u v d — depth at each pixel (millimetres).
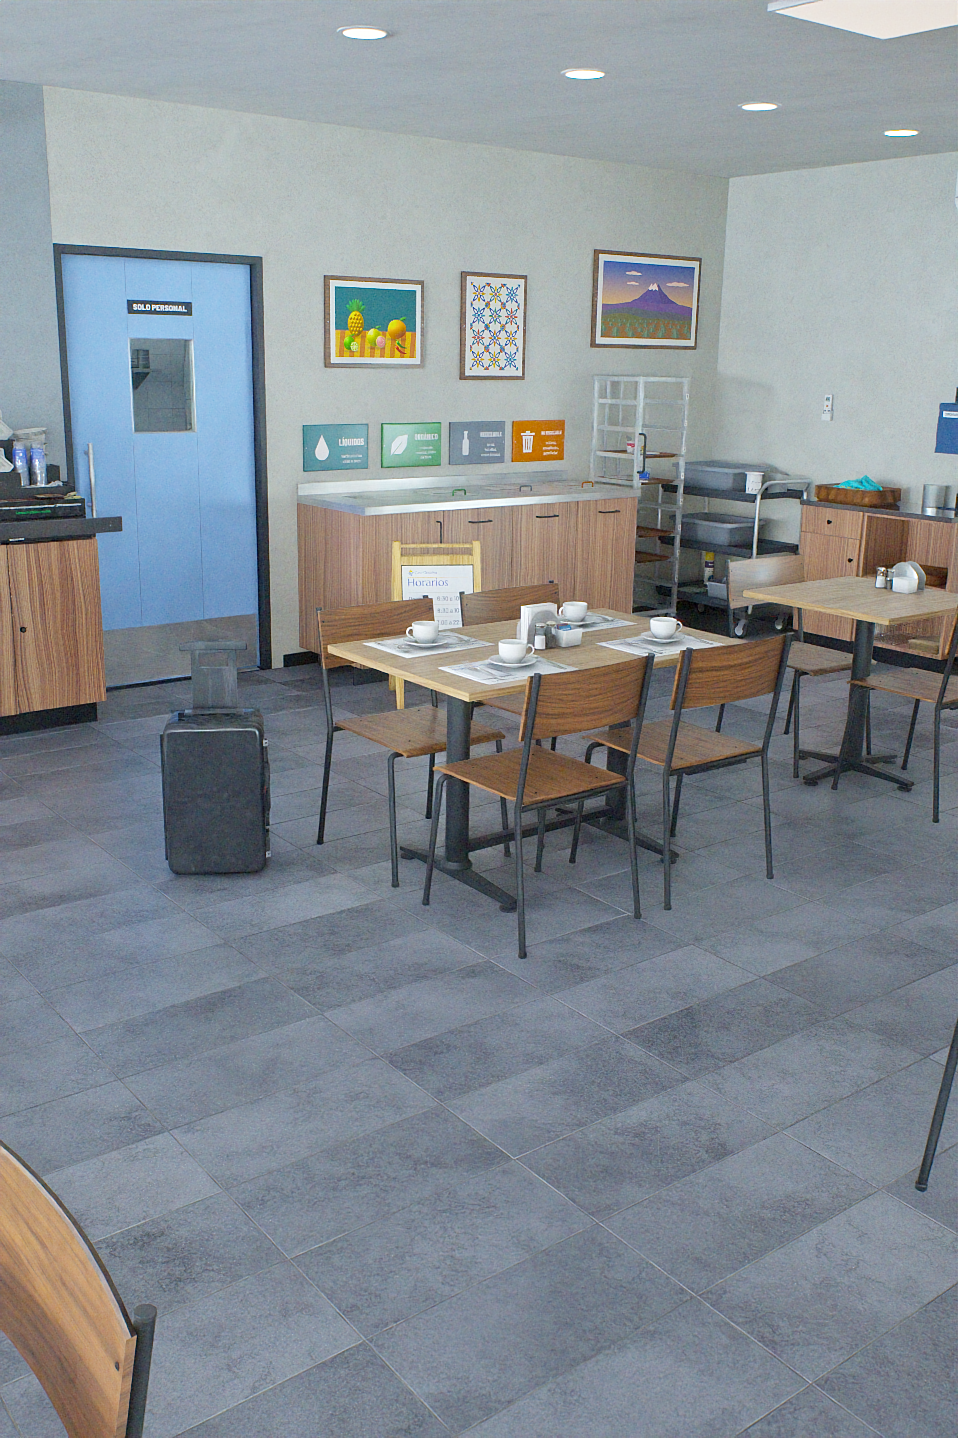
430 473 7476
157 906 4081
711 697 4043
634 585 8656
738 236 8381
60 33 4806
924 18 4271
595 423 7980
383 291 7005
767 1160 2849
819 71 5205
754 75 5302
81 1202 2667
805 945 3895
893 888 4326
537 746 4249
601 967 3731
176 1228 2594
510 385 7681
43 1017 3396
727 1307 2407
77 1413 1278
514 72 5330
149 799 5041
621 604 7737
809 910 4142
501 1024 3404
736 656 4031
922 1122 3002
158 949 3791
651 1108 3038
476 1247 2555
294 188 6596
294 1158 2825
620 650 4248
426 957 3772
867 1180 2786
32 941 3826
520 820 3718
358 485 7179
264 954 3772
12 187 5788
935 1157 2874
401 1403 2173
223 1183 2736
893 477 7742
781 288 8177
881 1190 2756
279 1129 2929
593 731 6059
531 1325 2353
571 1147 2883
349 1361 2261
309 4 4335
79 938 3852
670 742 4020
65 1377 1309
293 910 4070
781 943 3905
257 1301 2400
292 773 5381
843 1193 2741
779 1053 3288
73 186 5948
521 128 6661
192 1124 2941
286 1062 3204
